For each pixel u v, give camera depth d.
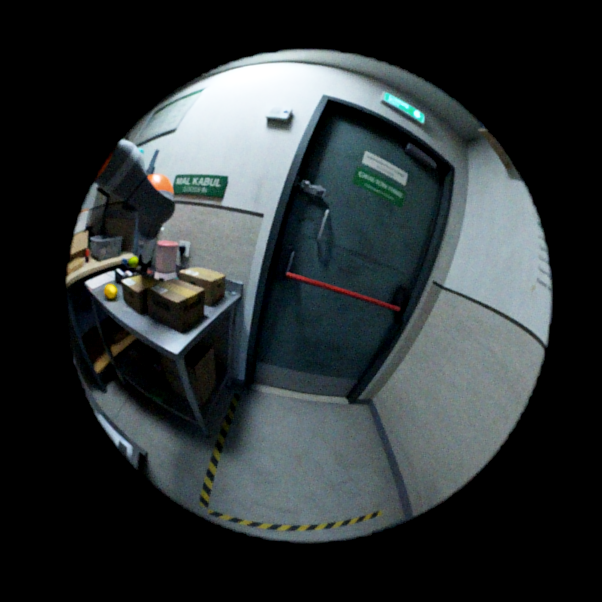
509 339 0.285
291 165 0.560
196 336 0.389
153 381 0.530
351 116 0.496
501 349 0.318
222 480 0.351
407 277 0.839
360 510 0.276
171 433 0.447
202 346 0.657
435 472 0.282
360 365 1.062
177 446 0.399
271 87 0.344
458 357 0.561
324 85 0.350
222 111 0.389
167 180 0.268
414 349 0.915
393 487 0.409
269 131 0.486
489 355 0.378
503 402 0.188
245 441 0.635
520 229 0.212
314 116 0.456
